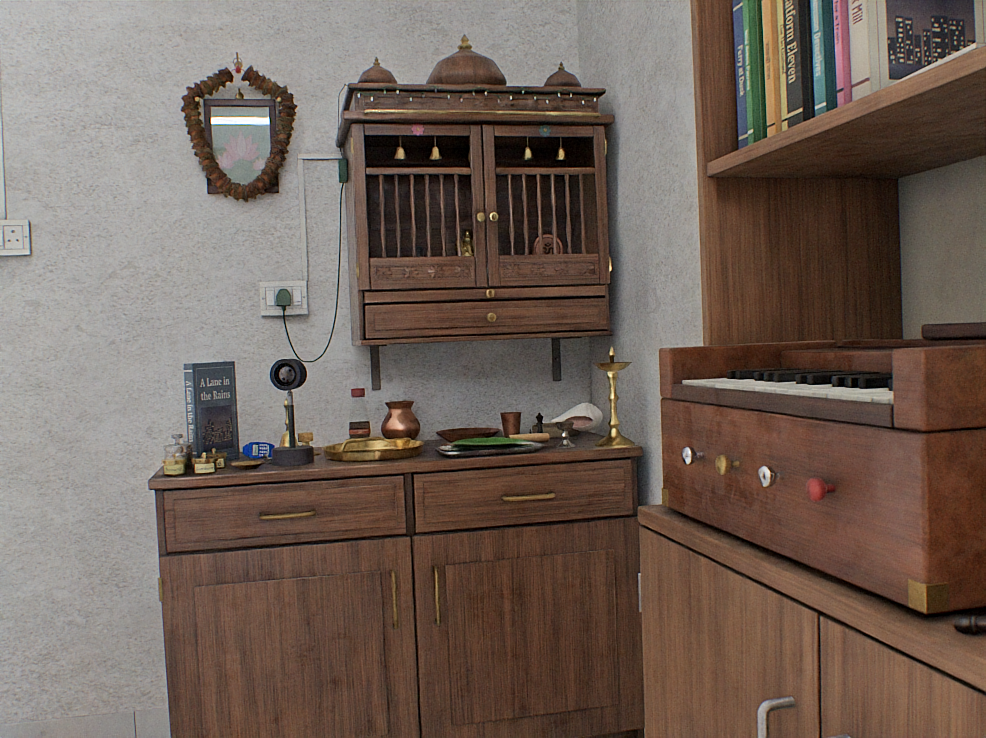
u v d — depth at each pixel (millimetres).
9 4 2269
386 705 2067
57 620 2336
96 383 2342
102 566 2357
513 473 2122
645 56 2134
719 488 1015
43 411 2316
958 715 633
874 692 729
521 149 2554
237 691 1995
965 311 1156
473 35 2528
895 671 701
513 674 2130
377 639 2059
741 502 966
